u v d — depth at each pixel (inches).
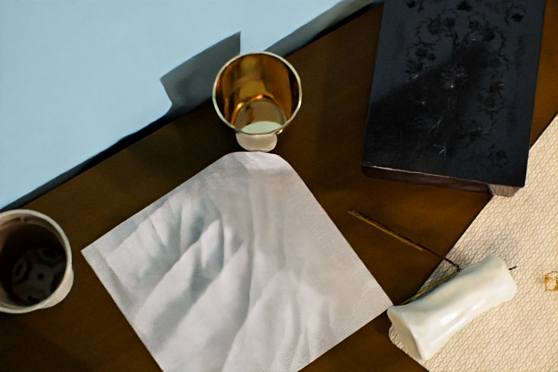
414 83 37.92
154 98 37.56
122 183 39.08
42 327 38.08
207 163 39.22
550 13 40.31
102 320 38.13
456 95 37.78
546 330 37.86
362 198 38.95
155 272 38.41
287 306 38.15
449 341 37.80
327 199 38.95
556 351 37.72
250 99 39.30
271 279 38.32
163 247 38.58
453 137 37.48
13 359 37.87
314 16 38.90
